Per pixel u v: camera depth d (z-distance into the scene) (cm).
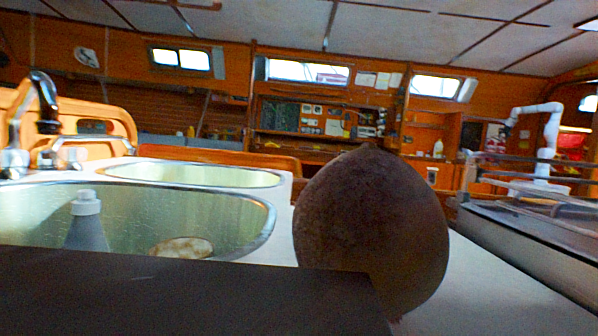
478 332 16.4
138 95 340.3
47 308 8.0
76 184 43.2
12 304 8.0
